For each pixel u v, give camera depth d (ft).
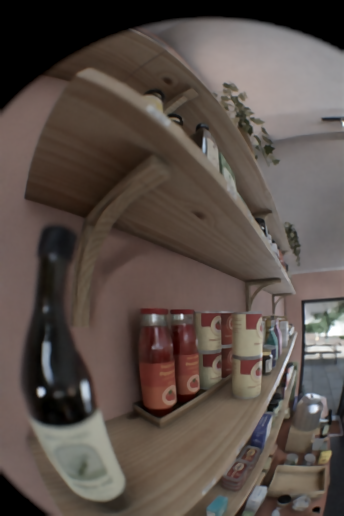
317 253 6.606
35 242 0.507
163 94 0.433
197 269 1.711
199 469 0.440
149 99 0.344
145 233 1.046
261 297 3.848
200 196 0.703
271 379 1.467
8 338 0.358
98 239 0.647
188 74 0.528
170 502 0.238
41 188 0.401
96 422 0.256
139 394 0.973
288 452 2.307
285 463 1.870
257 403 1.035
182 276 1.502
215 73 2.149
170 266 1.377
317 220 5.521
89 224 0.714
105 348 0.833
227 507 0.651
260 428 1.639
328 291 6.868
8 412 0.218
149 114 0.273
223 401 1.108
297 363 4.981
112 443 0.518
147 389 0.834
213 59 1.570
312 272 7.364
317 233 5.927
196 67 1.950
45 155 0.257
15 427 0.208
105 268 0.882
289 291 4.313
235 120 1.346
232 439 0.656
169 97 0.772
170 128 0.351
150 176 0.473
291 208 5.601
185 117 1.039
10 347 0.358
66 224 0.654
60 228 0.266
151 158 0.426
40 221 0.515
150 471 0.393
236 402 1.081
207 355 1.350
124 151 0.392
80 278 0.660
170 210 0.806
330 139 3.001
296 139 3.545
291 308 7.772
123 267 0.994
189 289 1.575
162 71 0.455
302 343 7.679
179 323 1.418
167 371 0.889
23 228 0.434
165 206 0.767
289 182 4.863
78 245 0.715
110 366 0.839
